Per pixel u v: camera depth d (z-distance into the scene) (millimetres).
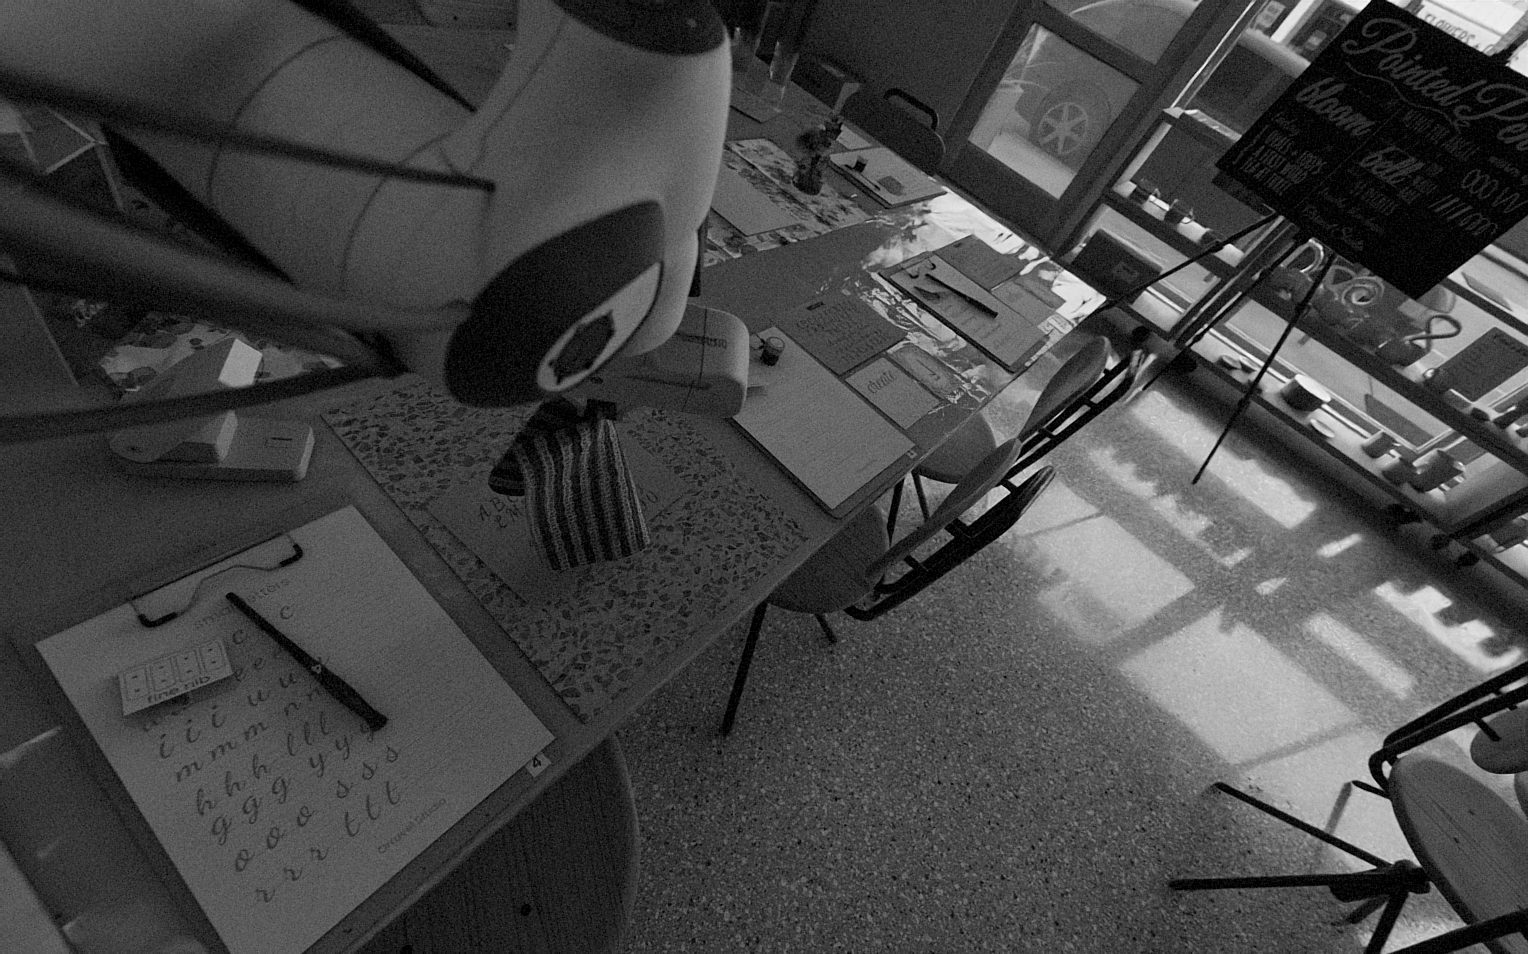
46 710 461
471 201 212
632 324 281
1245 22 3174
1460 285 2723
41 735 452
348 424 692
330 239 217
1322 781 1913
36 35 162
